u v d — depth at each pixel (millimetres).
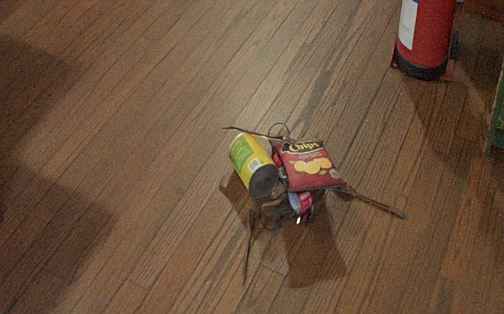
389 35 1909
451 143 1595
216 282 1304
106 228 1391
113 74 1757
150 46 1846
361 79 1760
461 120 1656
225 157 1546
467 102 1707
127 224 1401
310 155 1406
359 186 1490
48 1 2020
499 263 1341
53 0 2023
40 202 1436
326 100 1696
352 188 1472
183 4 2000
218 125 1622
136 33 1891
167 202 1446
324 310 1263
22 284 1282
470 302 1275
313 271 1327
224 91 1712
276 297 1282
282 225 1408
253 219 1418
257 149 1448
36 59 1805
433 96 1720
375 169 1528
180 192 1468
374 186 1491
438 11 1646
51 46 1848
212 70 1773
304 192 1394
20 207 1424
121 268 1321
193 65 1786
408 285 1305
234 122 1630
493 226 1412
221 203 1447
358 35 1904
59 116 1637
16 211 1415
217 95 1701
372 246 1372
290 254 1355
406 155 1563
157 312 1252
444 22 1670
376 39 1893
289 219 1420
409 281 1311
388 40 1891
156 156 1544
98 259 1334
